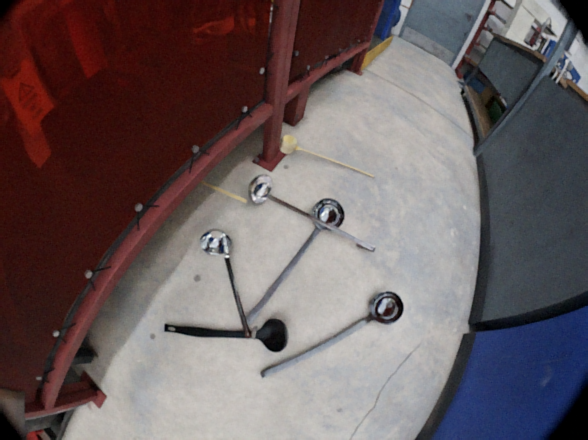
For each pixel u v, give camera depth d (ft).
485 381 0.942
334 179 2.441
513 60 1.894
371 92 3.581
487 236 2.170
